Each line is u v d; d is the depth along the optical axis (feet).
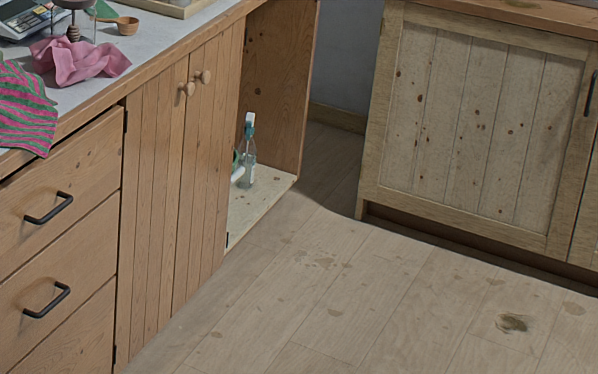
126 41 7.866
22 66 7.403
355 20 12.647
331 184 11.899
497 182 10.203
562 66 9.544
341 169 12.220
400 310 9.803
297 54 10.914
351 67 12.858
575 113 9.582
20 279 6.775
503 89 9.901
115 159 7.512
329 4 12.769
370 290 10.078
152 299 8.651
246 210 10.673
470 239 10.760
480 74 9.978
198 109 8.554
